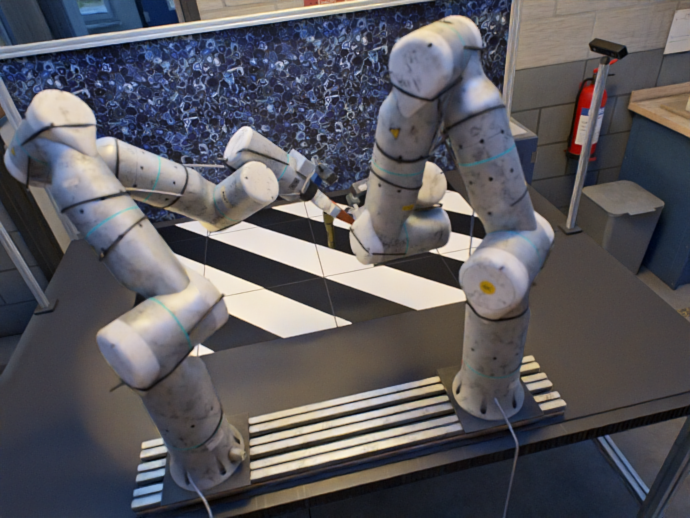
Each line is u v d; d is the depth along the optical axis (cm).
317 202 119.5
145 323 78.5
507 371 98.8
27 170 84.6
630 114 274.9
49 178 88.5
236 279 164.1
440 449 105.8
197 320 83.3
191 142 186.7
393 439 104.3
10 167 86.7
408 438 104.2
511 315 89.2
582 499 179.1
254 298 154.8
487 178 84.4
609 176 296.9
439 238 104.4
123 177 94.5
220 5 209.4
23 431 120.5
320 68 180.6
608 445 172.9
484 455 104.6
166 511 100.2
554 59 248.8
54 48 158.1
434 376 122.3
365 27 175.6
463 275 87.9
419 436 104.3
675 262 260.0
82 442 116.2
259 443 106.8
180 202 103.3
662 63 260.7
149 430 117.1
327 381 124.3
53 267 266.0
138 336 77.0
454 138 84.6
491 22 183.4
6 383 134.6
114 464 110.4
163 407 85.4
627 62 256.7
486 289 86.3
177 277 84.2
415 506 182.7
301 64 178.5
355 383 122.9
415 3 174.4
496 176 83.9
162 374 80.7
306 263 167.9
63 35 360.0
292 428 111.8
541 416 105.3
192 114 180.9
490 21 183.1
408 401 114.9
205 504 94.7
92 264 180.6
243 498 101.1
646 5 241.5
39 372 136.9
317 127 193.1
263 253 175.6
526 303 89.0
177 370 82.8
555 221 174.7
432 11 177.0
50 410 125.2
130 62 167.2
